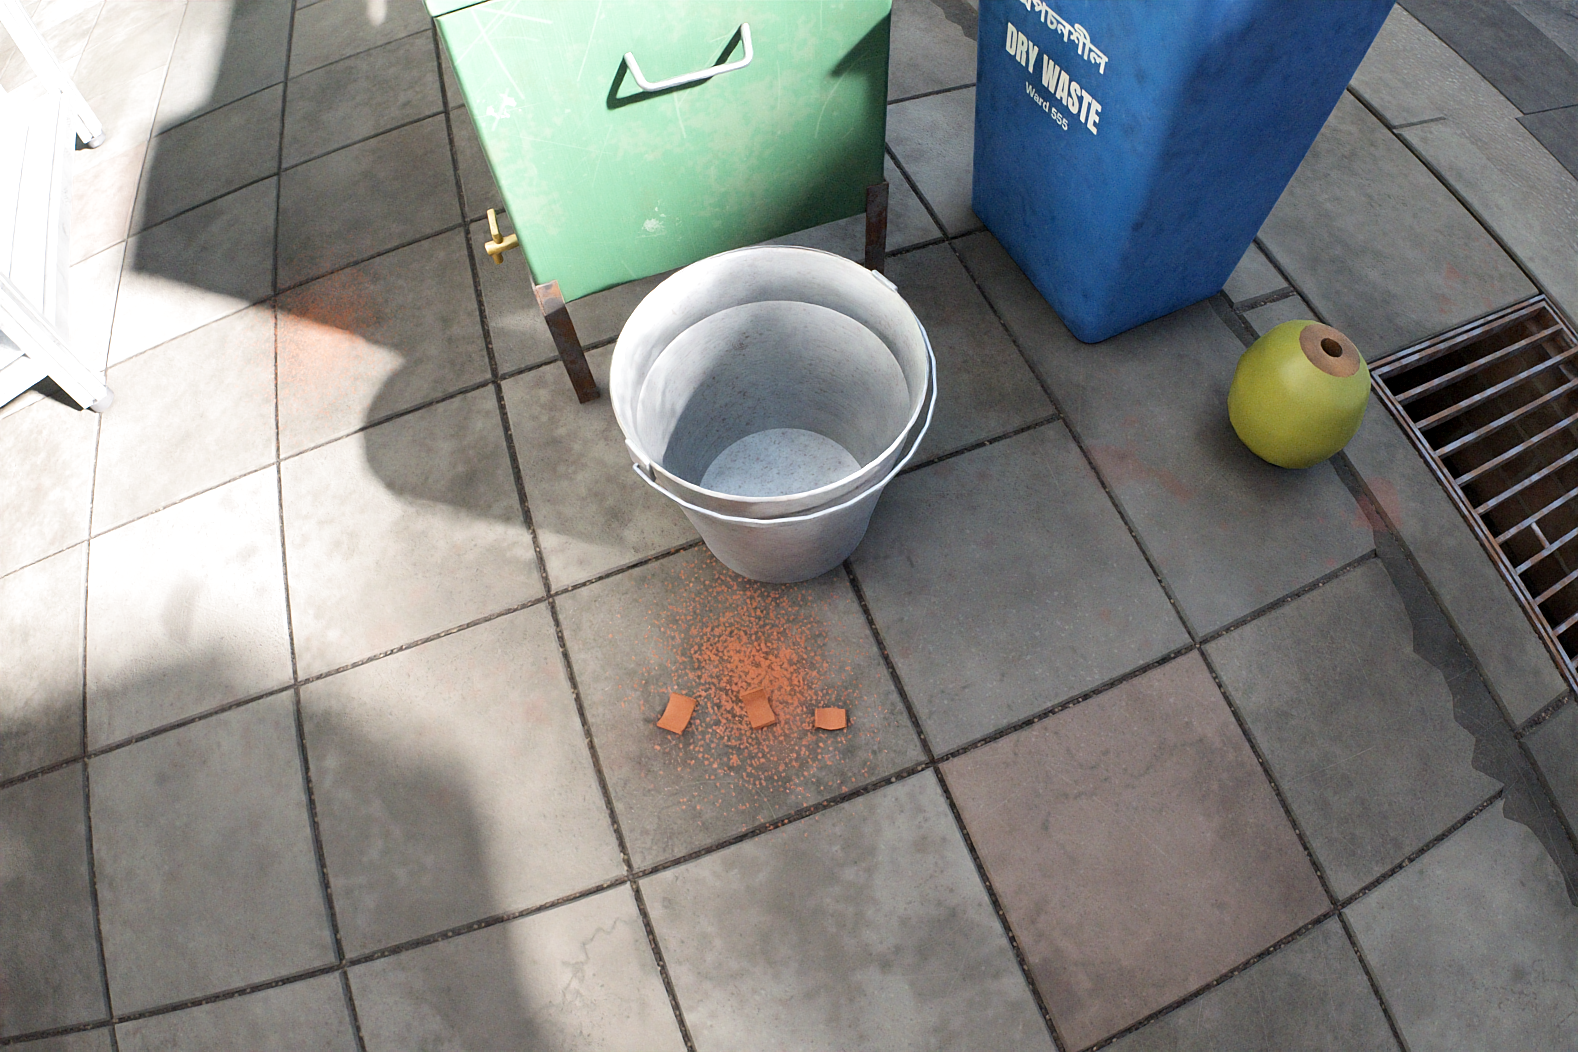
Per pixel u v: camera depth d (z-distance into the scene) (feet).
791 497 2.142
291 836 2.492
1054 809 2.535
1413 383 4.494
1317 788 2.526
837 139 2.670
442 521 3.050
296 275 3.689
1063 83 2.650
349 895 2.413
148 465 3.203
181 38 4.971
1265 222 3.736
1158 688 2.709
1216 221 2.925
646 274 2.863
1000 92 3.041
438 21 1.858
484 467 3.158
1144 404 3.246
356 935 2.354
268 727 2.669
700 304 2.637
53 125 3.750
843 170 2.794
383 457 3.188
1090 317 3.221
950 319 3.452
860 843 2.506
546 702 2.729
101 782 2.549
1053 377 3.309
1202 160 2.534
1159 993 2.255
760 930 2.386
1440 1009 2.148
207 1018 2.187
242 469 3.178
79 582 2.931
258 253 3.782
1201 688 2.703
